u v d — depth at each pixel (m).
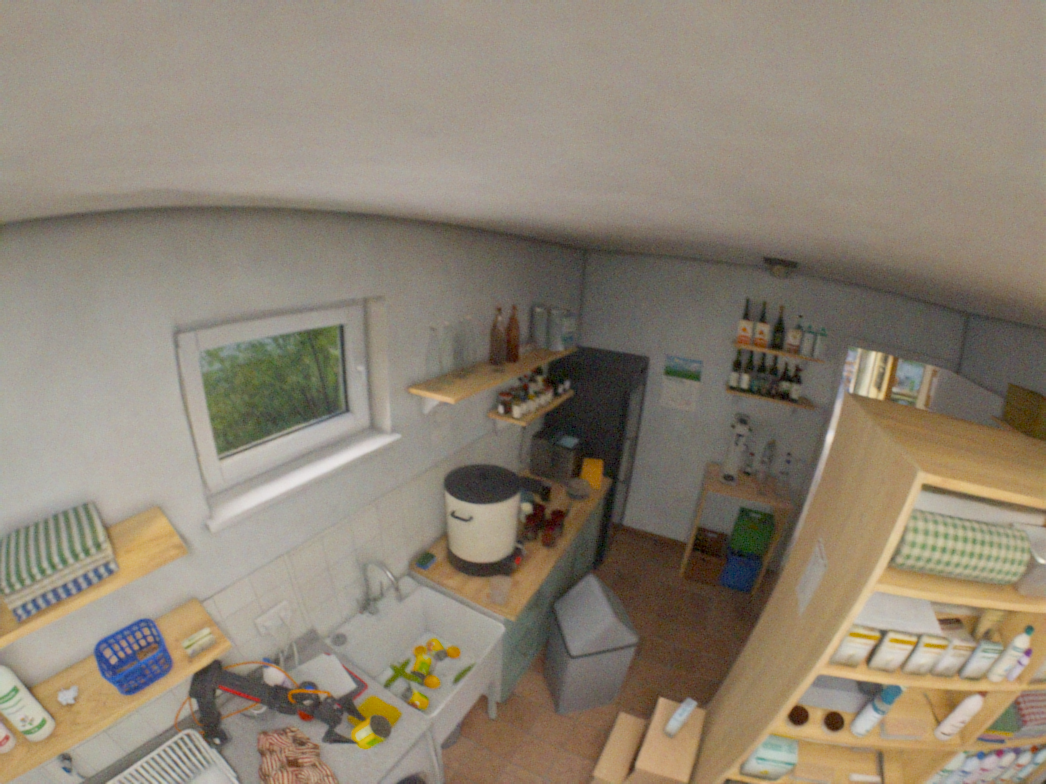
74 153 0.254
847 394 1.003
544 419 3.005
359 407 1.594
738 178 0.541
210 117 0.306
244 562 1.085
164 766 0.587
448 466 2.057
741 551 3.067
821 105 0.238
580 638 1.712
